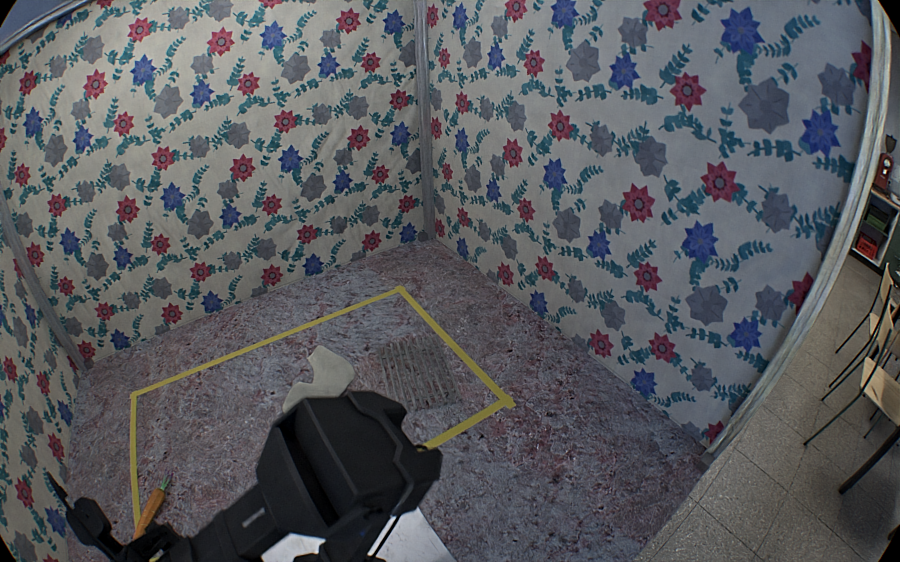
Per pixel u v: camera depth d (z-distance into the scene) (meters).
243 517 0.210
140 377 0.792
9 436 0.334
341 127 0.999
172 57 0.639
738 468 1.252
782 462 1.202
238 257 1.002
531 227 0.904
